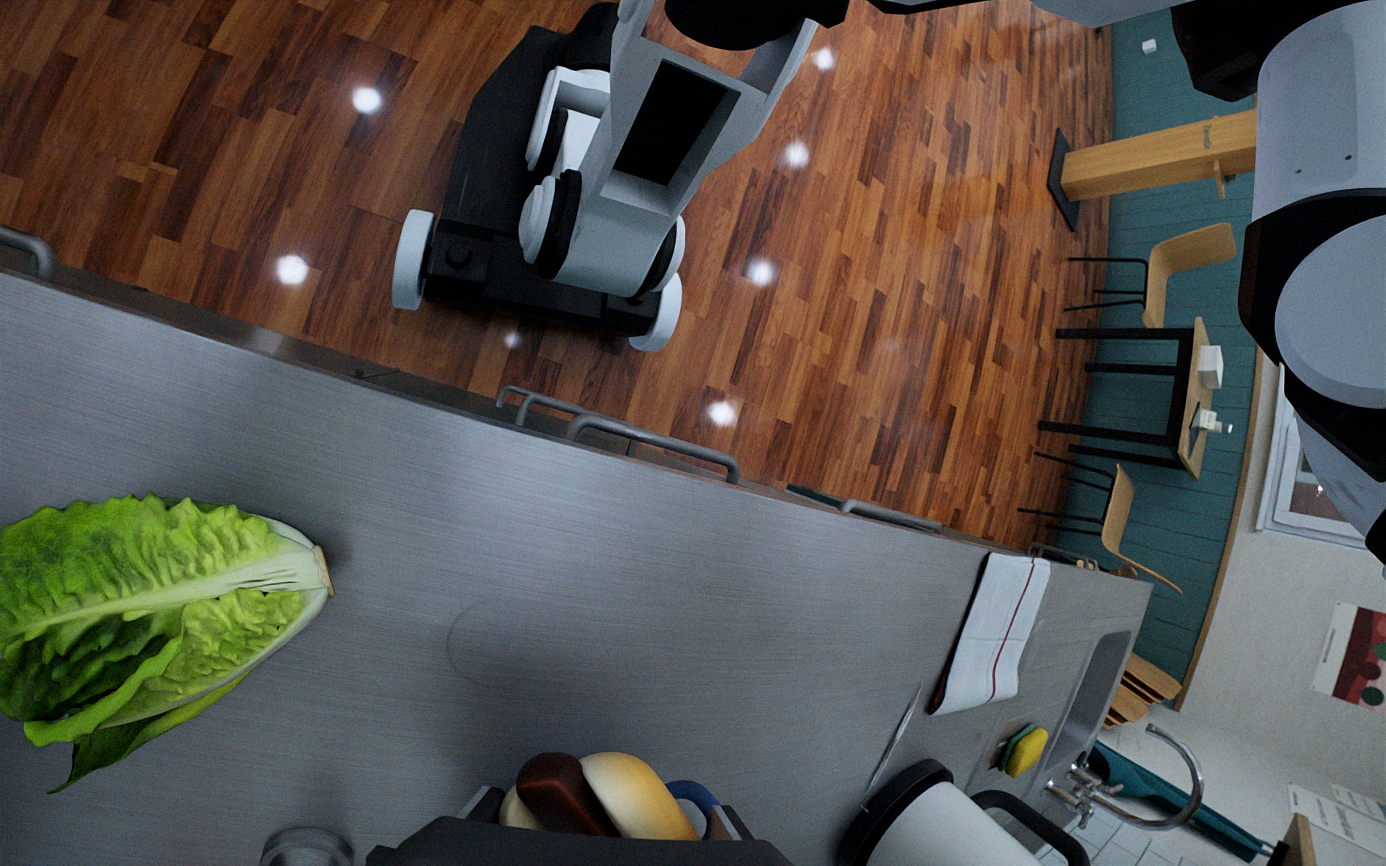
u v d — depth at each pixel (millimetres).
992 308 1929
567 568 263
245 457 185
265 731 192
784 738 361
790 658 349
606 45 748
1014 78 1948
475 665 244
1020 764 587
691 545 298
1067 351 2356
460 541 236
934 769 459
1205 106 2065
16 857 125
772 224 1361
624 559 278
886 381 1640
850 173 1480
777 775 365
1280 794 949
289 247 838
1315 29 123
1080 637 686
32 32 506
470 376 1049
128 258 681
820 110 1402
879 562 382
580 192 521
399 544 222
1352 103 111
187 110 690
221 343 175
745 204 1314
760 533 321
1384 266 89
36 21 505
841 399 1549
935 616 436
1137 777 912
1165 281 2082
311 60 790
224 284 785
